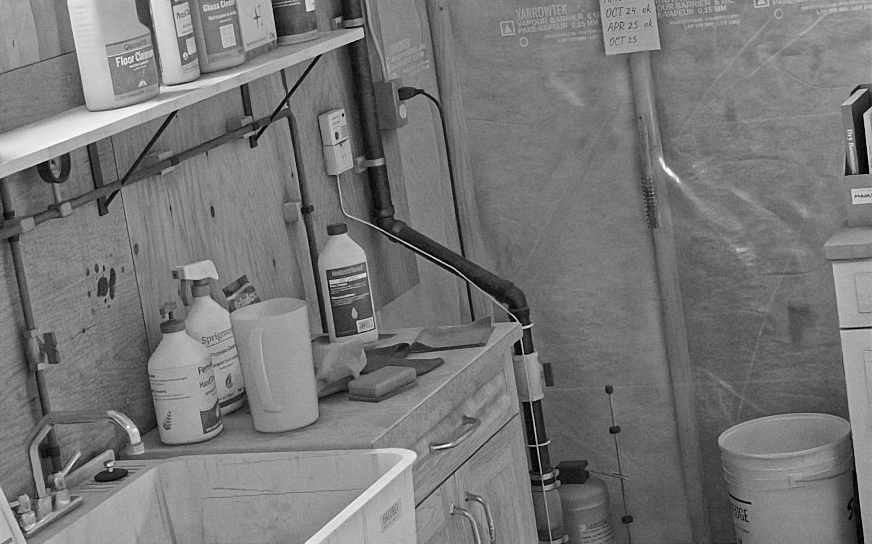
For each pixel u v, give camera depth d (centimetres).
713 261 510.3
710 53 499.4
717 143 502.8
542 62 515.8
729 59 498.4
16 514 341.1
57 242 366.4
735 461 490.4
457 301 529.4
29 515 340.8
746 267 508.1
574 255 523.9
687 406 521.9
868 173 477.1
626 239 519.4
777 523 487.6
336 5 472.3
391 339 428.7
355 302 424.7
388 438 366.5
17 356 353.7
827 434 505.7
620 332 523.6
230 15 387.1
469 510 403.9
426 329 423.4
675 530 531.2
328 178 463.7
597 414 531.3
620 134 513.1
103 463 363.9
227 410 391.7
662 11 501.1
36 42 369.1
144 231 392.7
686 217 511.0
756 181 501.5
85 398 371.5
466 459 405.4
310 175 455.8
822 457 484.3
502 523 418.9
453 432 399.7
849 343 460.1
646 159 507.0
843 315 459.1
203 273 389.0
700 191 507.0
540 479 479.5
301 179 441.9
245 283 406.7
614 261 522.4
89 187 376.6
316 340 437.3
